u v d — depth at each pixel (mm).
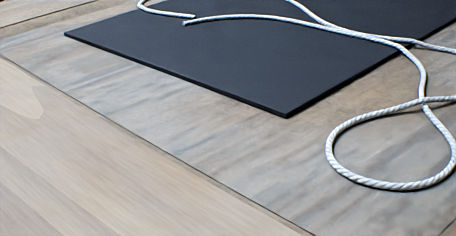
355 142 400
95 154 376
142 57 543
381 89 476
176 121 436
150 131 423
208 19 630
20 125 415
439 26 608
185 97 472
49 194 335
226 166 378
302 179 361
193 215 315
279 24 618
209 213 317
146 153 376
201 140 408
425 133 408
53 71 533
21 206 325
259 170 372
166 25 625
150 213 318
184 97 473
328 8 668
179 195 333
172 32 604
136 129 426
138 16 659
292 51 545
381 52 539
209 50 553
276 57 532
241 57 535
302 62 520
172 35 595
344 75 492
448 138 392
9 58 570
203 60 531
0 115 431
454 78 494
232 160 384
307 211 332
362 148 392
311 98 454
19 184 345
